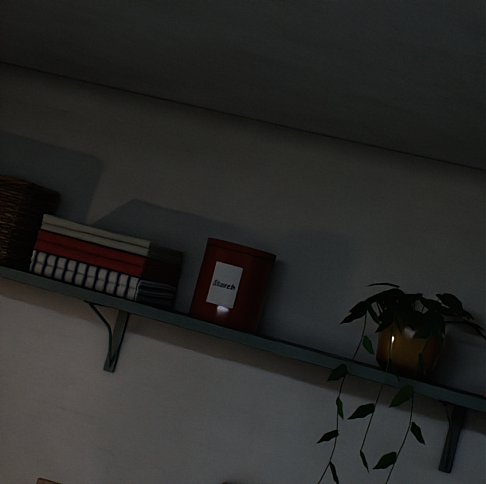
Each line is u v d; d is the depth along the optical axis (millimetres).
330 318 3017
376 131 2787
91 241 2975
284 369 3035
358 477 2960
